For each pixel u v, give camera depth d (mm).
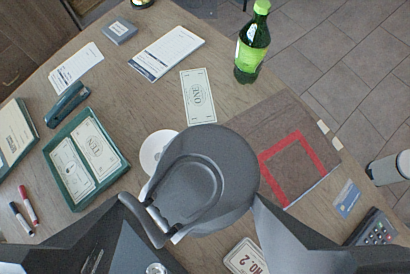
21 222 469
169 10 551
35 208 487
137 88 514
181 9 549
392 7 1355
